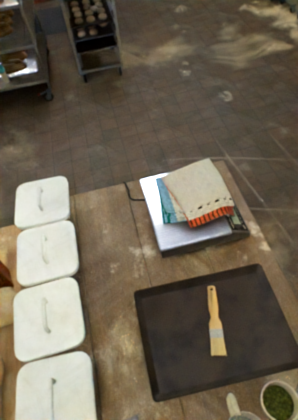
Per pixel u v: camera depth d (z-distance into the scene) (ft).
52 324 2.681
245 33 12.371
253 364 2.830
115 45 10.417
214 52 11.754
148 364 2.825
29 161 9.162
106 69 11.659
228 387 2.749
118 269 3.479
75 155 9.157
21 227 3.292
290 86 10.229
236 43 11.998
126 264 3.506
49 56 12.526
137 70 11.461
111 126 9.776
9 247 4.107
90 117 10.111
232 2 13.996
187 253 3.526
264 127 9.216
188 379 2.802
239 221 3.536
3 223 7.942
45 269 2.987
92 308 3.248
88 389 2.372
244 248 3.506
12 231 4.250
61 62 12.192
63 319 2.699
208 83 10.669
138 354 2.960
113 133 9.581
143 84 10.929
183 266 3.439
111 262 3.535
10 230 4.262
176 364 2.879
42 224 3.313
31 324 2.695
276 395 2.635
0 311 3.414
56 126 9.984
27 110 10.587
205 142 9.048
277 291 3.201
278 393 2.642
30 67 10.572
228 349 2.917
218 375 2.801
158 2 14.581
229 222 3.456
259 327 3.007
